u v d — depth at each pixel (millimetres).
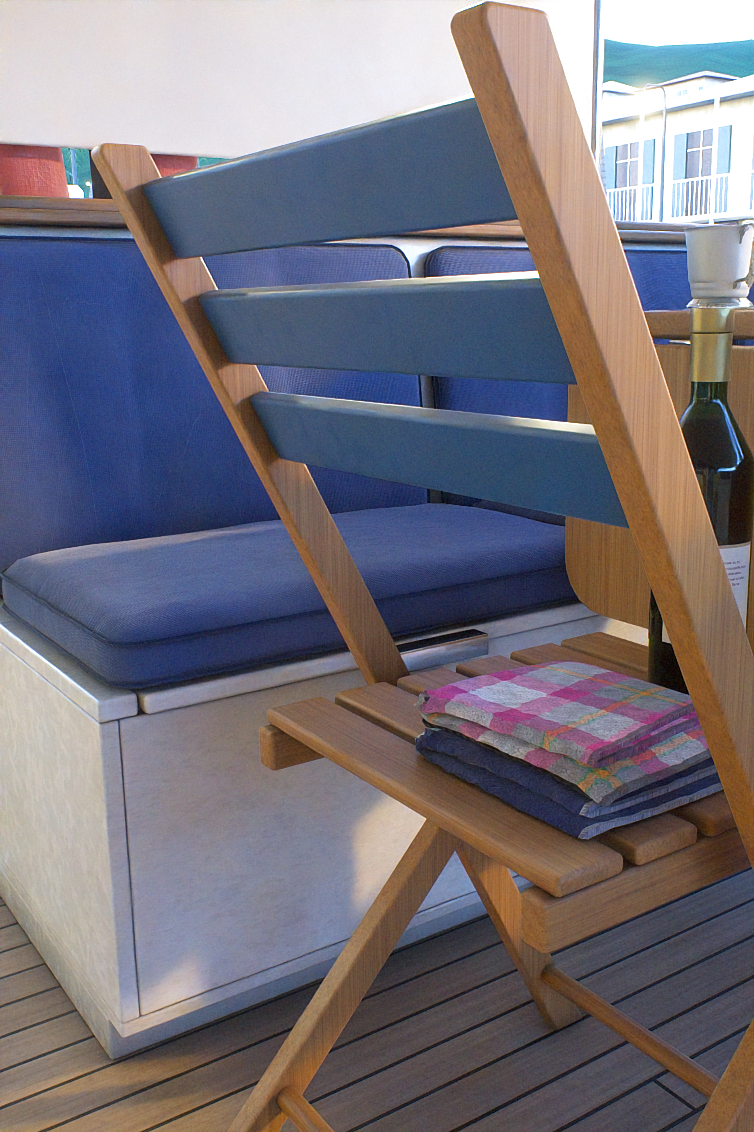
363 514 1529
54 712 1142
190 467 1500
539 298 518
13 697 1273
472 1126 1043
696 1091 1085
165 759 1072
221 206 701
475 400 1766
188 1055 1150
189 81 1664
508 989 1253
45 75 1550
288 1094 945
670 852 655
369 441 736
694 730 728
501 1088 1094
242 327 782
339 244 1636
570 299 480
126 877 1070
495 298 543
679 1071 999
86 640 1086
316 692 1156
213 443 1516
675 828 661
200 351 829
